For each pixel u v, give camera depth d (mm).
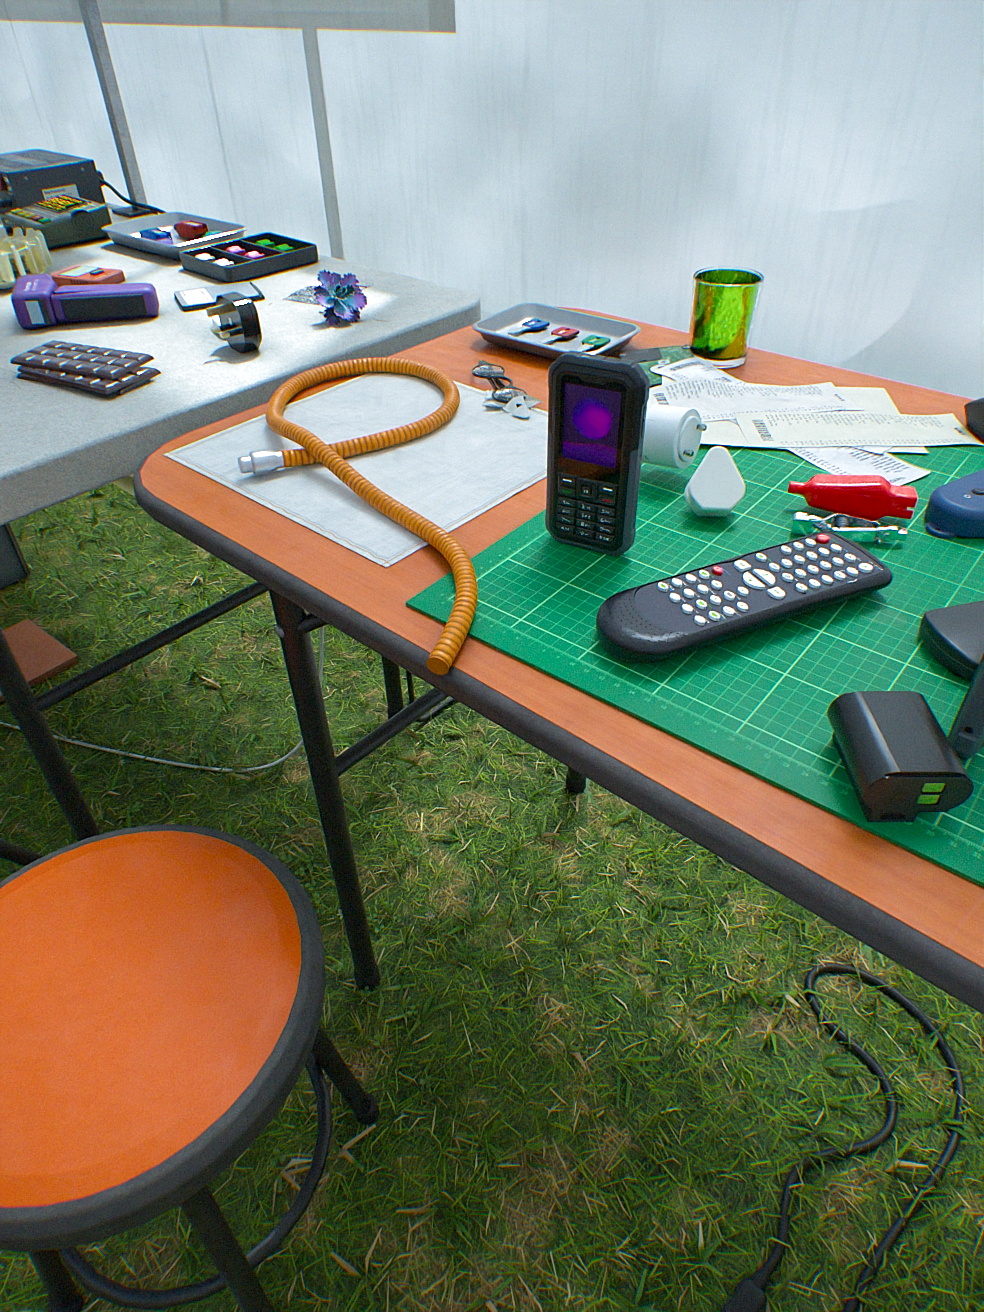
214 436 750
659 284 970
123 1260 885
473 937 1193
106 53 1336
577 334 917
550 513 580
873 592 539
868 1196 933
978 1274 876
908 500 586
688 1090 1025
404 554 591
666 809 416
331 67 1136
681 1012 1101
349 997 1107
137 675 1659
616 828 1338
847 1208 925
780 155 818
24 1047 614
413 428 724
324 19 1103
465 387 825
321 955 683
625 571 565
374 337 947
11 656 934
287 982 652
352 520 629
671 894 1241
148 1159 558
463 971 1153
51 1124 573
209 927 688
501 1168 963
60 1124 573
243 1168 960
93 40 1320
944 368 811
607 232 981
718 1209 912
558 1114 1007
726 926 1198
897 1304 858
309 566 583
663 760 434
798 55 768
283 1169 954
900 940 356
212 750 1494
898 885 372
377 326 975
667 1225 916
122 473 784
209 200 1454
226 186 1406
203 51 1287
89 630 1778
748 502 633
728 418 745
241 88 1272
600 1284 877
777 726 447
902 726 398
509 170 1031
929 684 470
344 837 943
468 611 512
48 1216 535
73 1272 753
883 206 781
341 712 1563
